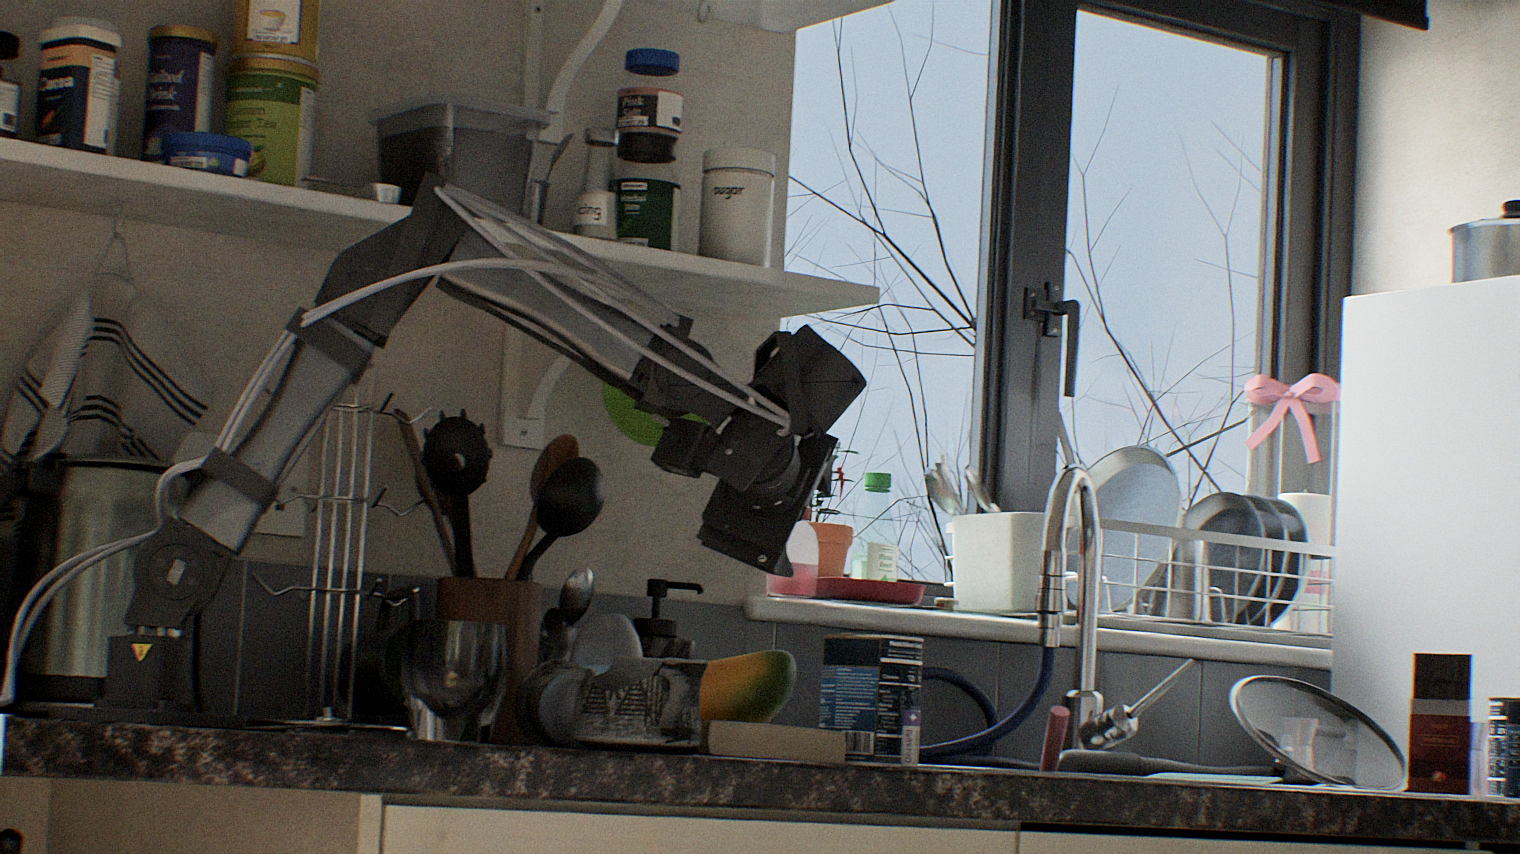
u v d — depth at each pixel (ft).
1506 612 11.052
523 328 7.745
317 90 9.488
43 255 8.938
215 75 9.289
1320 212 13.454
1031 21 12.501
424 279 7.597
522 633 9.231
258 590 9.251
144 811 8.291
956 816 8.219
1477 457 11.244
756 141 10.451
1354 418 11.784
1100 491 12.176
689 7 10.224
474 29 9.827
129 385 8.746
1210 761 11.484
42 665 8.358
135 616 7.406
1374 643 11.573
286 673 9.290
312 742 7.116
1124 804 8.562
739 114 10.416
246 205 8.715
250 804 7.750
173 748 6.914
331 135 9.507
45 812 8.850
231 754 6.996
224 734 6.990
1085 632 10.667
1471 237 11.839
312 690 9.338
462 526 9.167
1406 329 11.607
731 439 7.742
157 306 9.138
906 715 8.455
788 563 8.229
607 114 10.105
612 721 7.900
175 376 8.760
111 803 8.483
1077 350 12.370
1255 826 8.851
